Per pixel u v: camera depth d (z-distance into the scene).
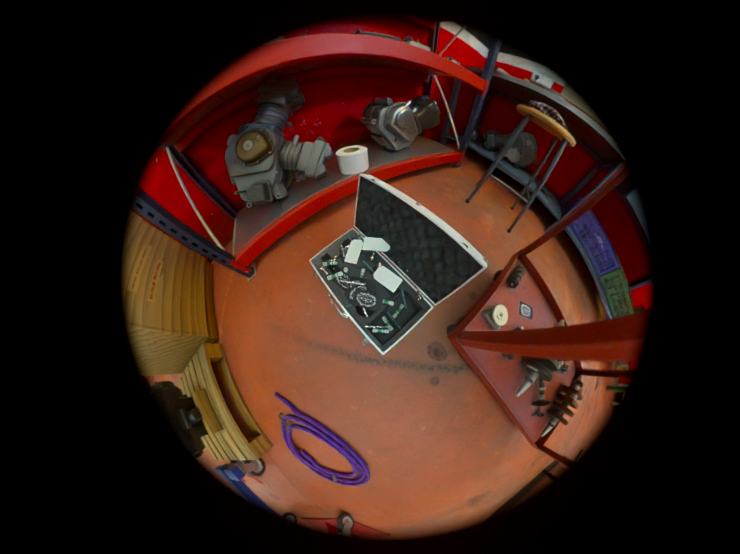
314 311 0.471
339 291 0.442
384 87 0.384
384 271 0.455
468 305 0.481
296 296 0.489
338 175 0.555
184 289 0.254
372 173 0.555
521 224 0.659
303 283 0.508
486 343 0.179
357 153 0.458
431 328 0.454
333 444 0.264
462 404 0.344
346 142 0.668
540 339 0.086
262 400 0.315
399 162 0.600
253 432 0.217
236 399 0.273
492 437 0.255
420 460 0.246
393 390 0.378
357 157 0.474
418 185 0.724
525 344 0.102
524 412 0.196
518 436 0.221
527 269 0.377
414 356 0.421
